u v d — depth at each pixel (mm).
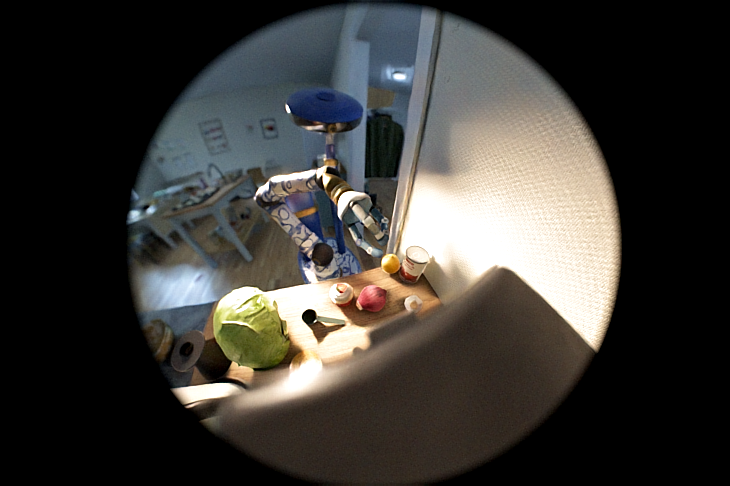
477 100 167
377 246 1878
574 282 105
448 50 161
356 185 1390
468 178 244
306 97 321
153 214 1083
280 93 1918
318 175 324
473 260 273
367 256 1721
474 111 181
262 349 185
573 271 106
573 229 103
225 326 165
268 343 196
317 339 297
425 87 241
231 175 1253
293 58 1098
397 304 384
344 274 737
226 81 1179
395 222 595
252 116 1994
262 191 406
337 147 2136
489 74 128
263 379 210
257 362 177
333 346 289
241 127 2035
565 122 78
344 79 940
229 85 1322
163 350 151
